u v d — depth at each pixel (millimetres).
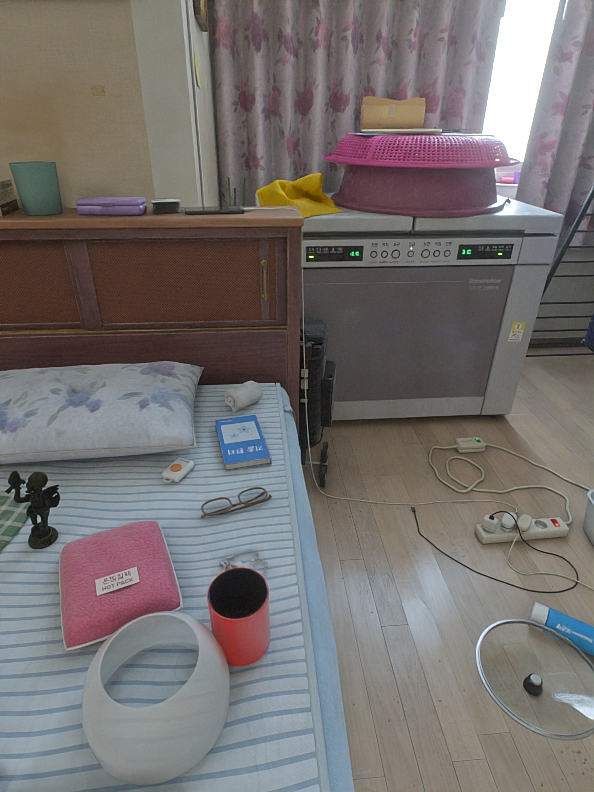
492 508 1699
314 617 735
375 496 1750
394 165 1618
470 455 1968
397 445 2026
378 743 1056
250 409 1235
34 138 1272
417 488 1789
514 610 1345
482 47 2107
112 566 742
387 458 1947
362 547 1540
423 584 1419
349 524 1628
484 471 1879
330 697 637
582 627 1229
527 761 1028
